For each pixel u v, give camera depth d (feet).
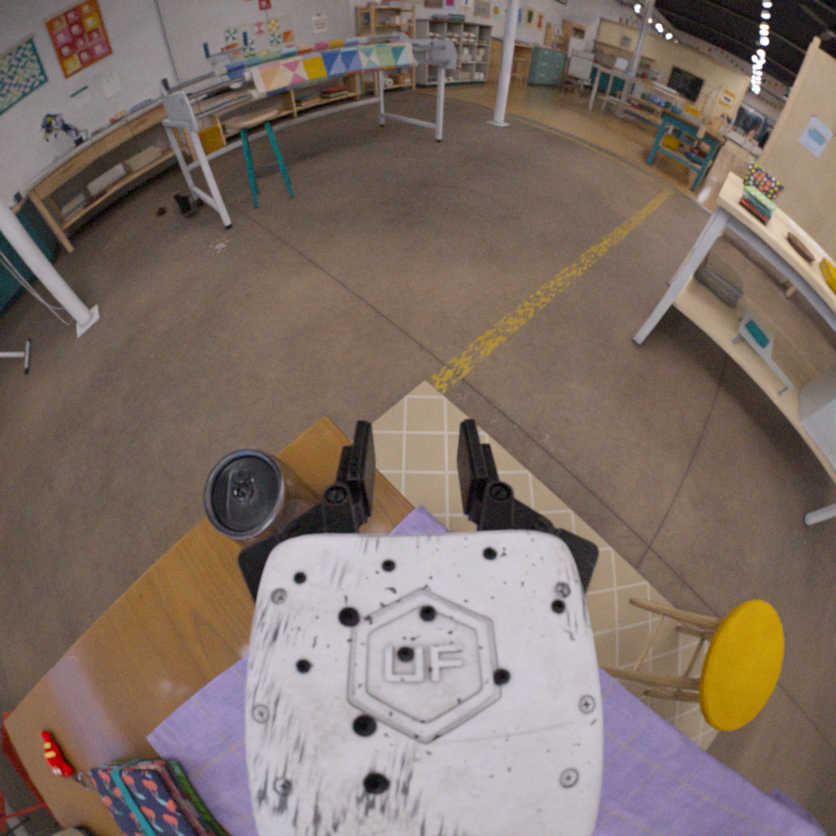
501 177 6.822
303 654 0.233
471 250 5.317
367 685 0.216
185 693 0.671
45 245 5.707
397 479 3.548
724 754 1.689
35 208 5.332
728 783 0.395
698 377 4.246
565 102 13.283
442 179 6.640
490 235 5.555
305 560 0.306
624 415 3.926
